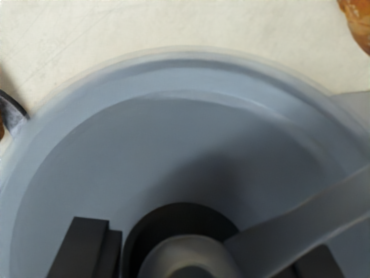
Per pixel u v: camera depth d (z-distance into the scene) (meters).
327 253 0.117
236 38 0.560
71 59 0.601
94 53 0.594
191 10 0.558
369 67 0.549
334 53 0.550
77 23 0.584
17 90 0.628
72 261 0.107
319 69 0.558
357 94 0.556
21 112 0.631
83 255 0.109
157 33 0.573
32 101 0.630
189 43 0.571
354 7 0.491
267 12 0.545
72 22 0.585
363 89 0.558
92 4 0.573
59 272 0.102
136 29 0.575
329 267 0.111
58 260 0.107
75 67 0.604
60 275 0.101
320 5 0.534
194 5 0.555
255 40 0.558
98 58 0.595
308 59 0.556
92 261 0.107
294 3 0.538
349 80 0.557
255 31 0.554
